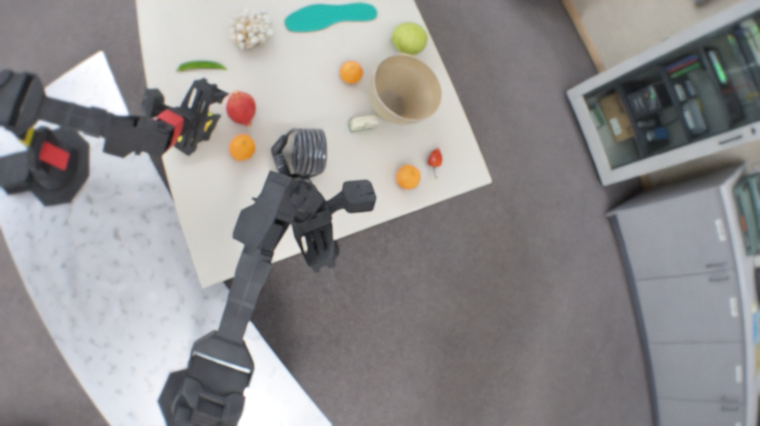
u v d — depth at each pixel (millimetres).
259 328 1585
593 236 2391
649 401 2468
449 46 2175
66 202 815
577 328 2235
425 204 1107
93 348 801
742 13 1244
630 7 2264
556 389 2117
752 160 1872
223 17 960
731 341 1771
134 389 828
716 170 2122
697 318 1979
